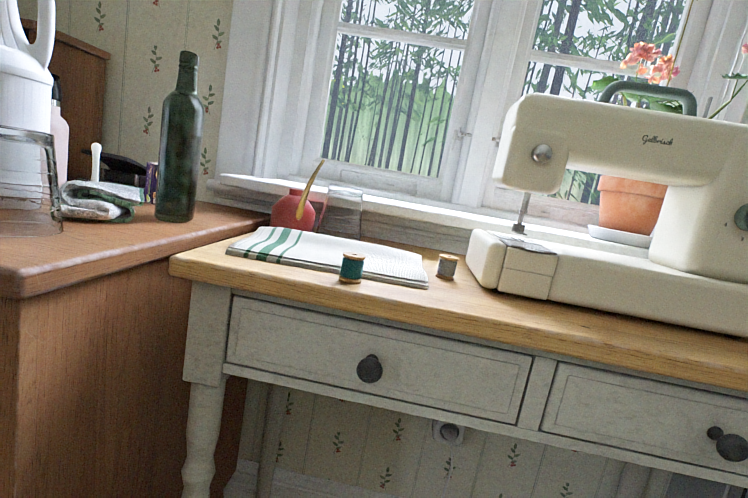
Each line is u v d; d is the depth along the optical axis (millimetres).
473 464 948
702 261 532
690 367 412
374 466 977
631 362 418
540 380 456
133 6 867
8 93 471
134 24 873
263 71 849
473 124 920
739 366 413
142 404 528
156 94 892
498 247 523
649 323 530
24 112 489
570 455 919
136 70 888
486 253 534
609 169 545
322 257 532
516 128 540
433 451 954
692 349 445
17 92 478
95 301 409
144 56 882
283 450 998
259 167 882
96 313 413
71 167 837
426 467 963
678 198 581
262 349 485
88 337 409
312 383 487
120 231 483
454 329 433
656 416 446
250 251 510
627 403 447
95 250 389
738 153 507
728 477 450
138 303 479
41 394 364
